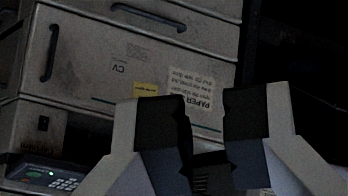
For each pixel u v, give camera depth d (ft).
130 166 0.522
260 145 0.521
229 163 7.698
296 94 8.403
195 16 6.860
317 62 7.780
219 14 6.994
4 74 6.328
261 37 8.742
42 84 5.982
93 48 6.268
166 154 0.531
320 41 9.219
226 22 7.038
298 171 0.487
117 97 6.315
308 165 0.489
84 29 6.251
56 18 6.133
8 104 6.042
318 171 0.483
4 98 6.189
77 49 6.189
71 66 6.138
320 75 8.336
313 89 8.448
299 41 9.040
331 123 8.766
